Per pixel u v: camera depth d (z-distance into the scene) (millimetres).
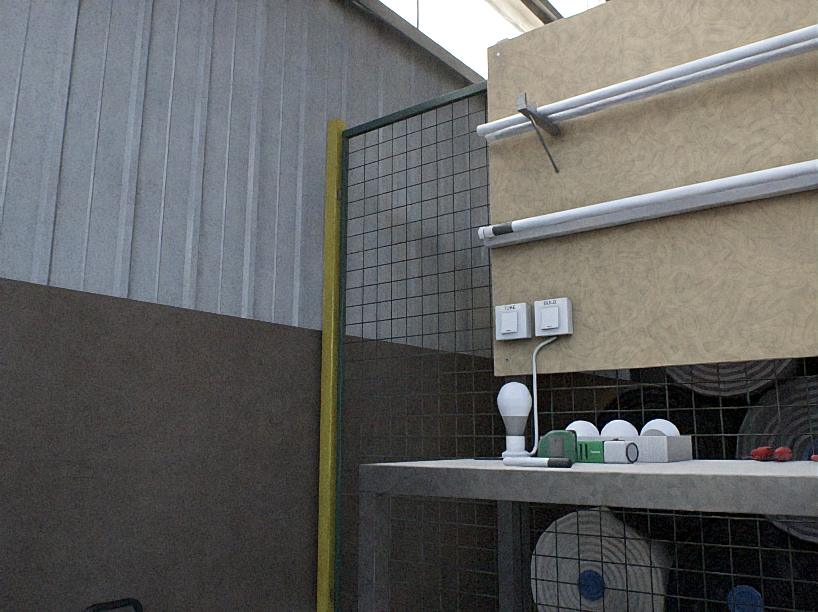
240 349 2077
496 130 1774
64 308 1668
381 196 2907
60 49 1869
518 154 1833
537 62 1839
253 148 2380
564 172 1741
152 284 2024
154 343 1851
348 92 2813
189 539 1863
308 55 2649
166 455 1840
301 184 2543
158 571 1779
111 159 1964
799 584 2011
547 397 3604
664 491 968
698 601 2176
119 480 1727
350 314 2690
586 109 1670
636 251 1597
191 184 2169
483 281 3503
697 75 1511
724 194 1462
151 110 2087
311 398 2283
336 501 2209
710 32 1563
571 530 2470
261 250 2371
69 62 1878
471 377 3056
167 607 1786
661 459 1319
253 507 2045
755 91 1483
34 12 1827
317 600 2177
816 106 1403
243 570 1989
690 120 1563
